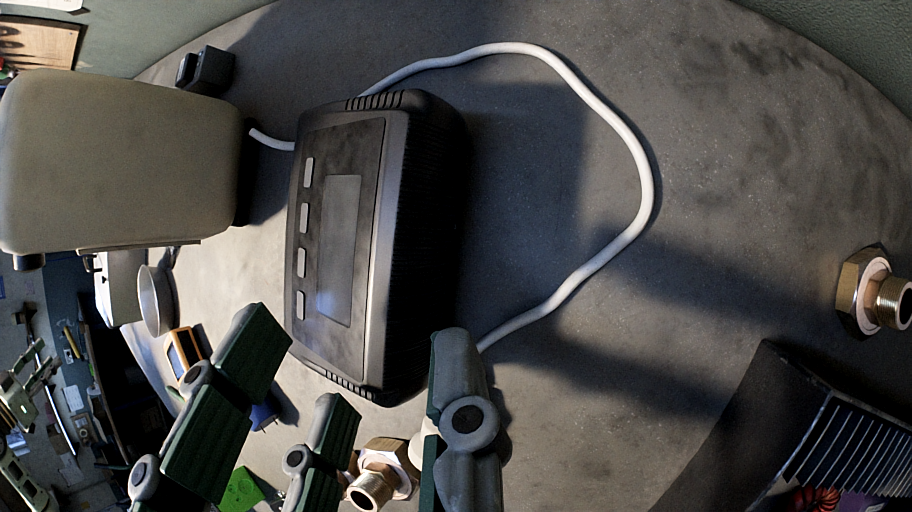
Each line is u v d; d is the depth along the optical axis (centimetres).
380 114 12.0
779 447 6.9
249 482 32.0
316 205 14.8
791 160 10.0
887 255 6.4
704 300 13.1
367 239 12.7
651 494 14.4
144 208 15.3
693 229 13.1
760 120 10.5
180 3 20.7
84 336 160.8
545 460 17.2
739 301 12.2
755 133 10.8
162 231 17.4
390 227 12.2
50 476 105.1
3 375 16.8
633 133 13.4
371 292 12.8
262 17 24.0
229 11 24.9
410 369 14.0
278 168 23.5
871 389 6.8
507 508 18.5
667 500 13.1
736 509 7.3
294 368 24.9
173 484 5.1
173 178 16.9
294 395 25.5
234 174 22.0
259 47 24.1
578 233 15.5
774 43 8.9
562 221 15.8
